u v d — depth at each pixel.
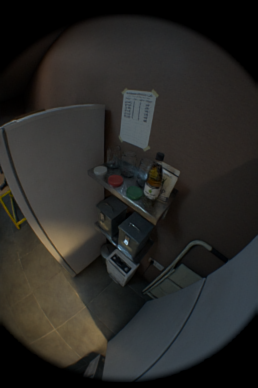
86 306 1.110
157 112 0.484
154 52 0.302
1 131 0.262
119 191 0.595
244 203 0.354
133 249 0.782
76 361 0.474
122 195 0.578
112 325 0.967
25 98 2.723
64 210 0.779
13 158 0.368
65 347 0.602
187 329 0.220
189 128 0.422
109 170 0.729
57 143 0.527
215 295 0.242
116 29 0.271
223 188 0.417
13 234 1.582
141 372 0.124
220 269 0.324
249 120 0.212
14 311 0.680
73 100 0.852
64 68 0.709
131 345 0.400
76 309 1.052
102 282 1.383
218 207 0.466
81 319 0.966
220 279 0.280
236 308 0.115
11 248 1.382
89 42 0.410
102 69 0.518
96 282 1.372
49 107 1.279
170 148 0.531
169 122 0.471
